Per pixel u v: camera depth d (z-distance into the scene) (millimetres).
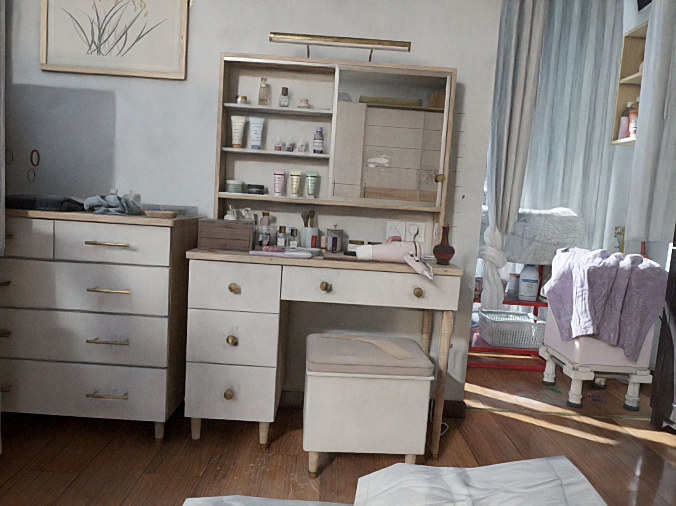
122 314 1741
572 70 3306
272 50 2062
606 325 2369
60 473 1593
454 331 2202
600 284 2346
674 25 2199
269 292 1727
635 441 2106
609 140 3441
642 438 2140
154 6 2028
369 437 1630
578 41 3397
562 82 3392
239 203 2115
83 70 2043
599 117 3337
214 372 1757
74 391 1751
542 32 2162
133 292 1714
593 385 2776
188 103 2083
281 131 2083
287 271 1719
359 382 1606
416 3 2047
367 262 1734
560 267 2502
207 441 1872
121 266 1704
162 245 1697
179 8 2029
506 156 2234
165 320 1726
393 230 2126
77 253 1698
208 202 2129
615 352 2402
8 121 2083
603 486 1731
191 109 2086
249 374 1759
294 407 2221
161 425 1809
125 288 1712
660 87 2224
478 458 1878
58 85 2069
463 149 2114
